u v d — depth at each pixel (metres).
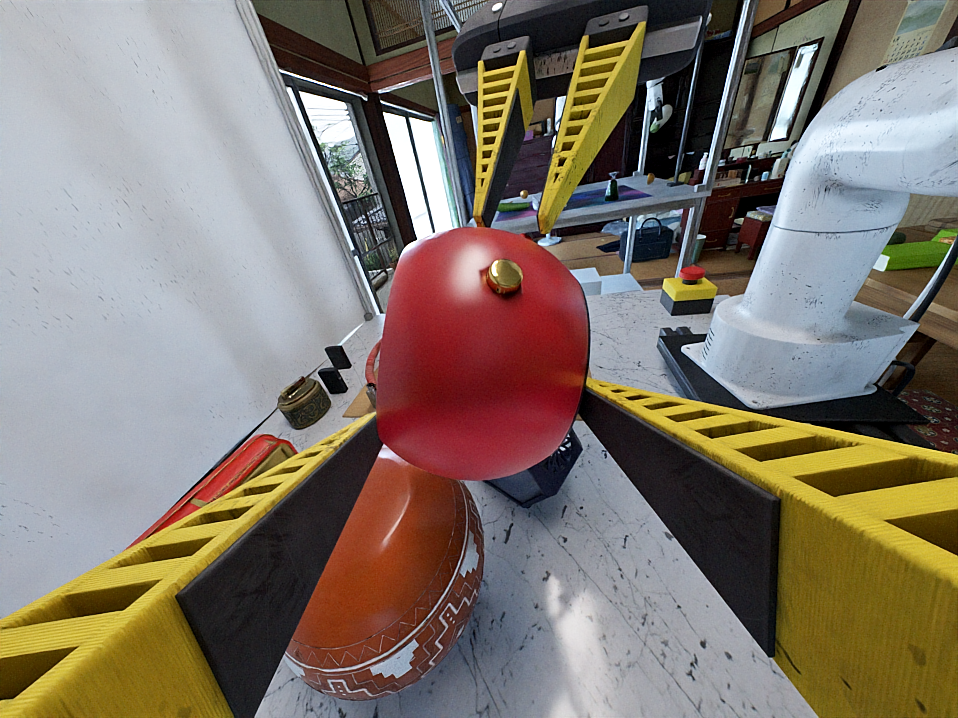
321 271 0.702
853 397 0.310
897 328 0.278
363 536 0.187
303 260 0.652
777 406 0.315
